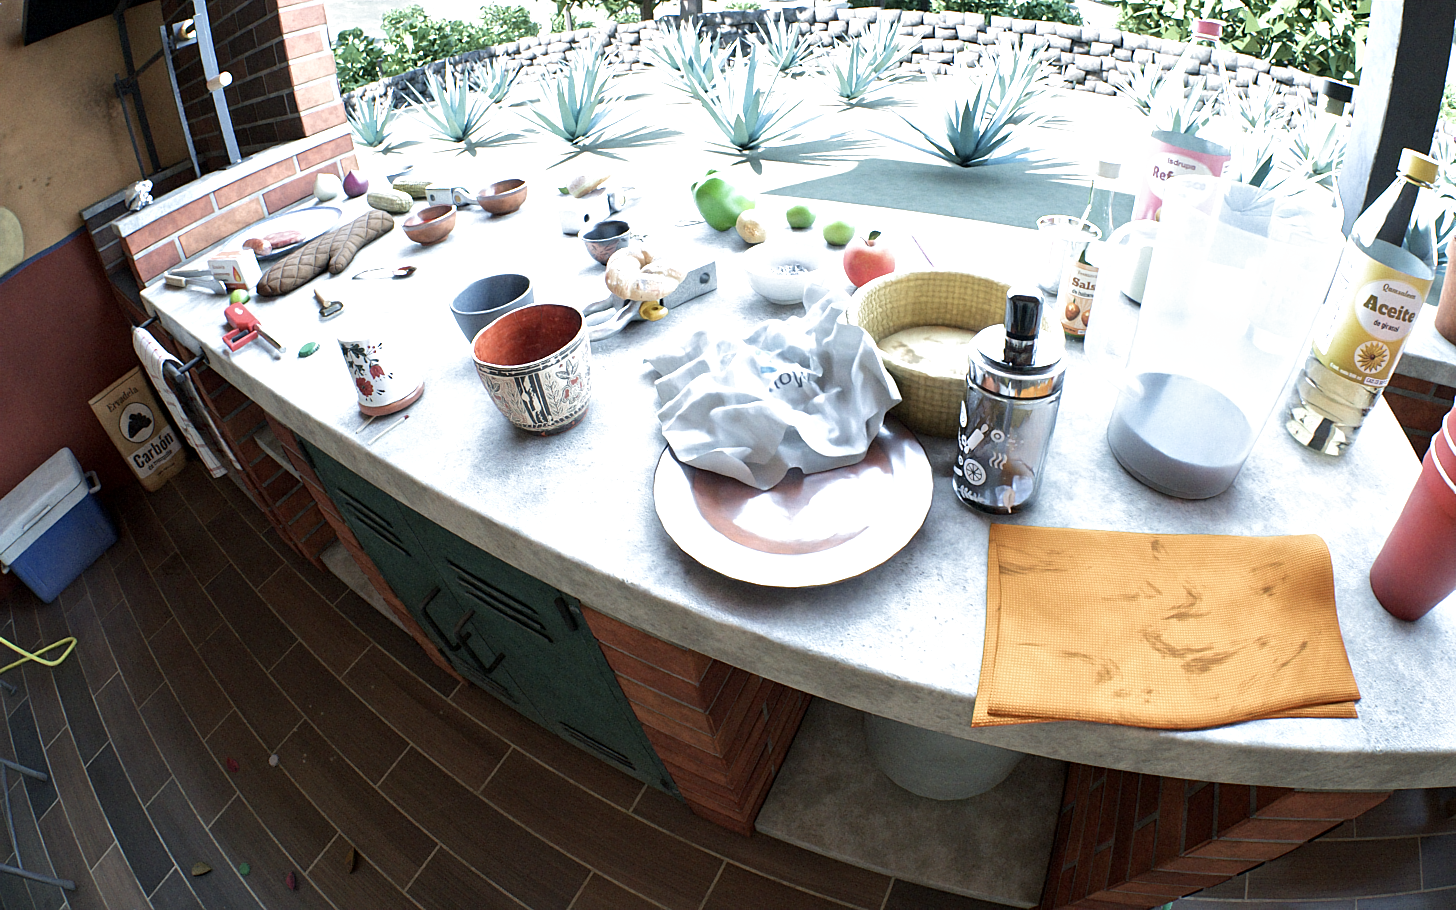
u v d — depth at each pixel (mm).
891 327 599
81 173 1220
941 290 592
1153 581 334
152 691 902
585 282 742
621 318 613
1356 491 363
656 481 419
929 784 760
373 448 478
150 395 1517
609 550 390
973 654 312
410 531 643
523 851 816
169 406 755
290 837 726
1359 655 247
